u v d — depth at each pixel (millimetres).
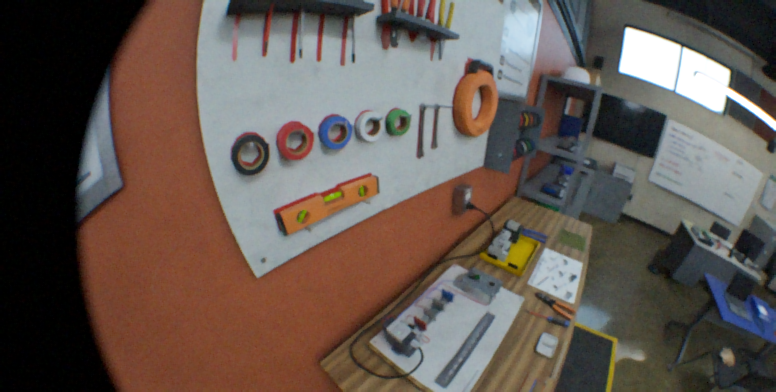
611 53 2607
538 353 609
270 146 254
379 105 411
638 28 2129
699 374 1051
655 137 2777
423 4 320
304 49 224
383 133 454
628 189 3059
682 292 2041
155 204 103
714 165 2315
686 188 2798
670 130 2617
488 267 937
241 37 128
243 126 201
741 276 916
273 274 337
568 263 1013
